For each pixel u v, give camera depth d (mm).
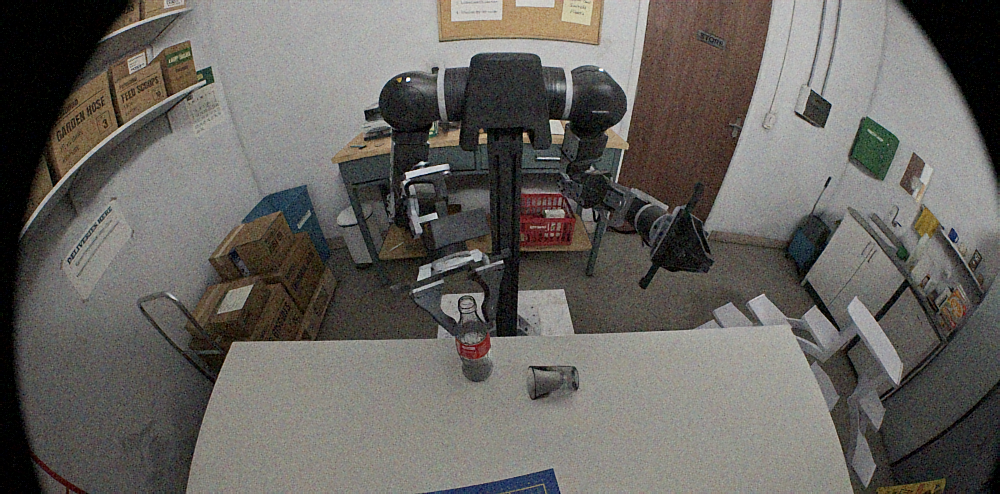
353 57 1016
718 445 415
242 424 407
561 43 1094
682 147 1567
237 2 426
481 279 402
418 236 379
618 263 1916
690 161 1644
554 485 389
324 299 1656
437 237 301
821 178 1548
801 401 451
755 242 2190
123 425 447
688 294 1760
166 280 801
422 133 429
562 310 1028
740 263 2015
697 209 1959
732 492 361
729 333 565
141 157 457
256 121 1117
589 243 1735
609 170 1265
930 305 589
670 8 848
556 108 398
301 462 385
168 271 810
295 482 362
